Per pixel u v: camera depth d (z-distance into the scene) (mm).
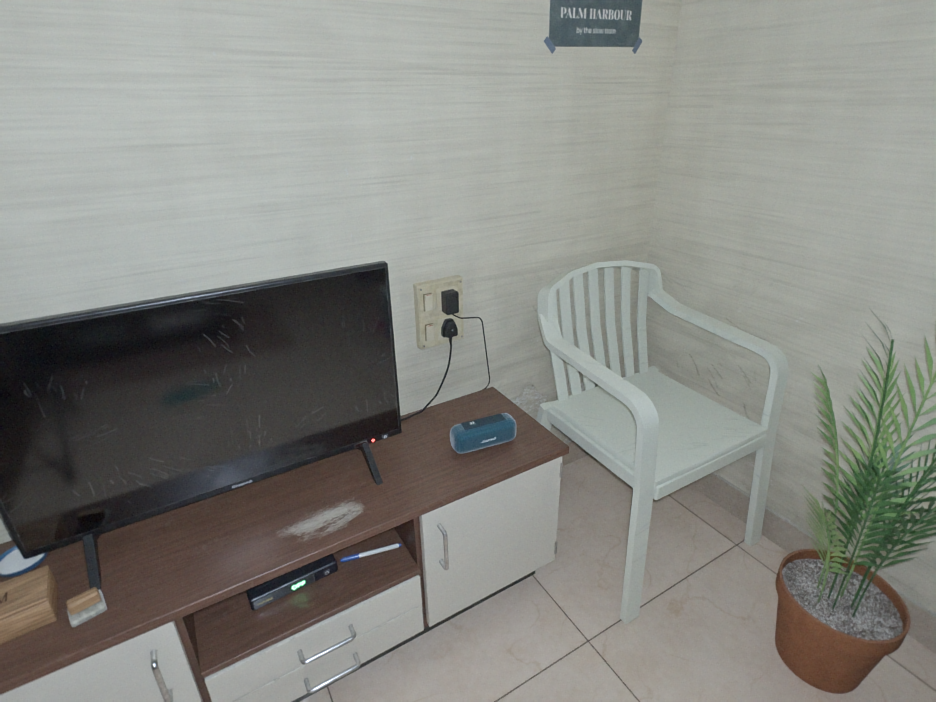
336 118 1146
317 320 1063
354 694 1244
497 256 1499
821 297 1366
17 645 858
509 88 1332
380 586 1174
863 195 1236
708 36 1469
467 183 1366
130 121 967
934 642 1317
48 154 925
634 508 1280
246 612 1120
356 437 1214
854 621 1178
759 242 1475
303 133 1123
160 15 936
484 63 1275
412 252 1355
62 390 878
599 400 1610
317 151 1150
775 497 1614
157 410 966
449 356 1481
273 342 1033
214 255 1118
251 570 983
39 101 896
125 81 943
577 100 1451
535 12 1296
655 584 1510
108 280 1036
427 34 1182
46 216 954
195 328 950
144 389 942
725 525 1712
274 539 1051
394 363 1196
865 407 1336
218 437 1044
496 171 1398
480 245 1456
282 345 1044
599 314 1668
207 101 1016
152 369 937
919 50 1095
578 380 1642
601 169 1582
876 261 1243
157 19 936
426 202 1326
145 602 925
